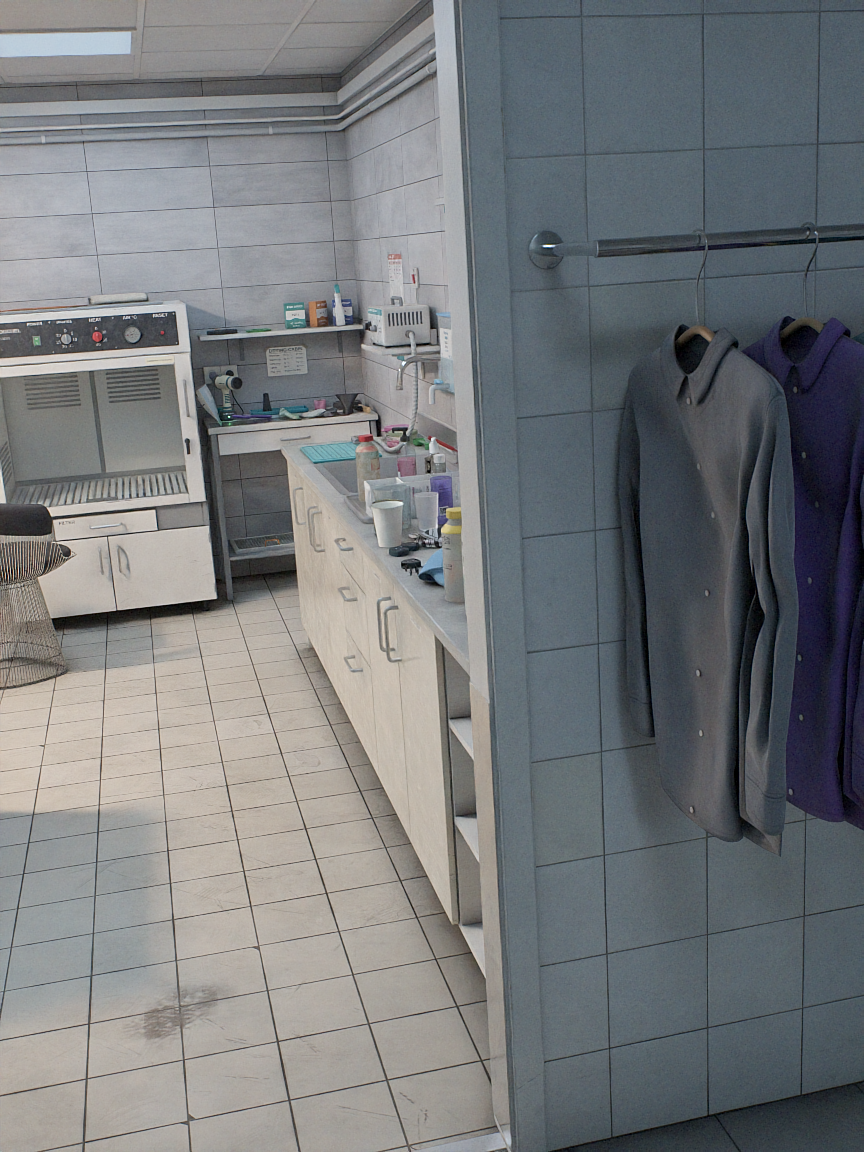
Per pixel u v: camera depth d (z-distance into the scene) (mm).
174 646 5628
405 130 5074
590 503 2077
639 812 2237
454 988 2907
